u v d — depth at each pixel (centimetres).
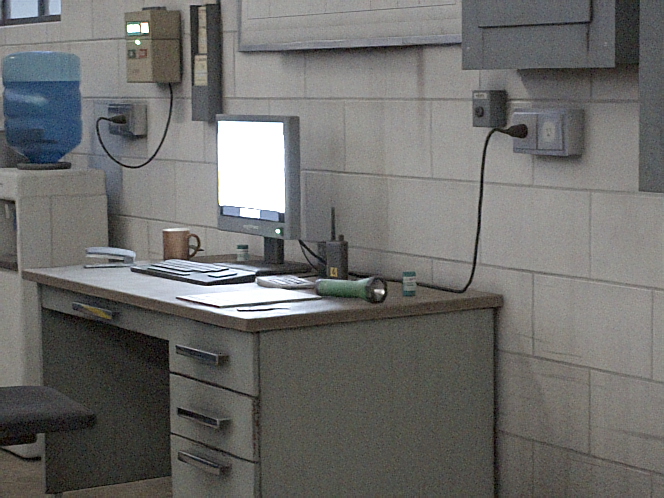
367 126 458.3
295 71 487.7
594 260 384.3
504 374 414.6
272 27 493.8
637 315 373.5
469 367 409.8
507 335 412.7
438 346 404.3
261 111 505.3
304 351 383.9
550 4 367.4
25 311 567.7
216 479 394.4
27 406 430.6
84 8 605.5
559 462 399.1
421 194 439.2
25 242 565.8
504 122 407.8
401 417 400.0
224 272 443.9
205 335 394.6
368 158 458.8
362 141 460.8
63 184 571.6
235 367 383.4
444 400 406.5
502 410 416.2
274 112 499.0
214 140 530.7
